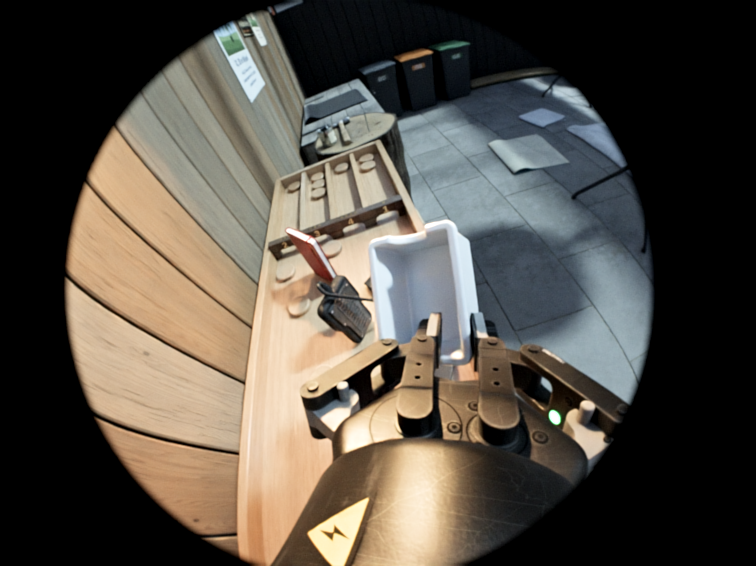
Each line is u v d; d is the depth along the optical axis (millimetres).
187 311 425
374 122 1210
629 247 1137
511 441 70
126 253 335
